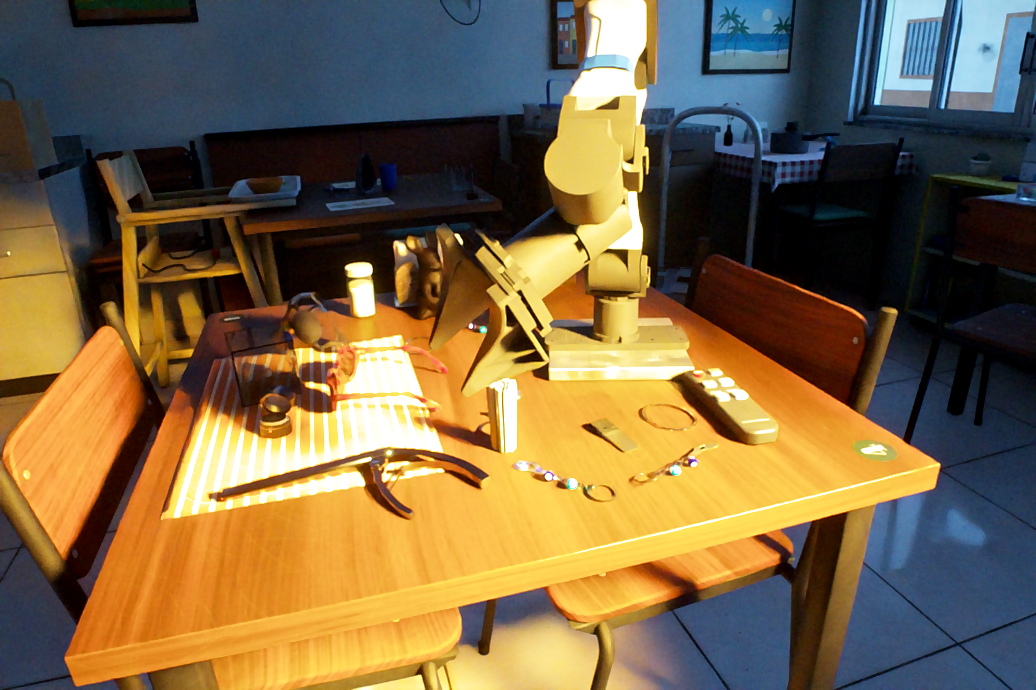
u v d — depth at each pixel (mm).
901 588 1493
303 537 585
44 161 2395
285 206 2193
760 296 1046
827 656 776
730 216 3911
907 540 1648
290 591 522
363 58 3037
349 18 2961
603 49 637
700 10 3425
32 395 2621
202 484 663
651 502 619
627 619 906
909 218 3234
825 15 3560
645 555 581
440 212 2092
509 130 3329
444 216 2146
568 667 1334
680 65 3498
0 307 2432
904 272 3311
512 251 547
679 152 3179
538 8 3187
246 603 510
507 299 497
